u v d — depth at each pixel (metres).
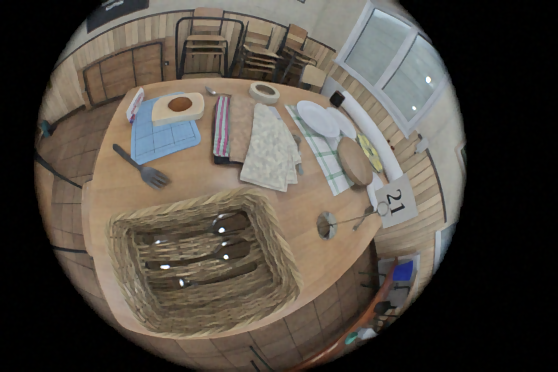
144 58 0.975
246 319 0.083
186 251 0.164
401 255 0.487
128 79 1.047
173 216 0.160
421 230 0.349
